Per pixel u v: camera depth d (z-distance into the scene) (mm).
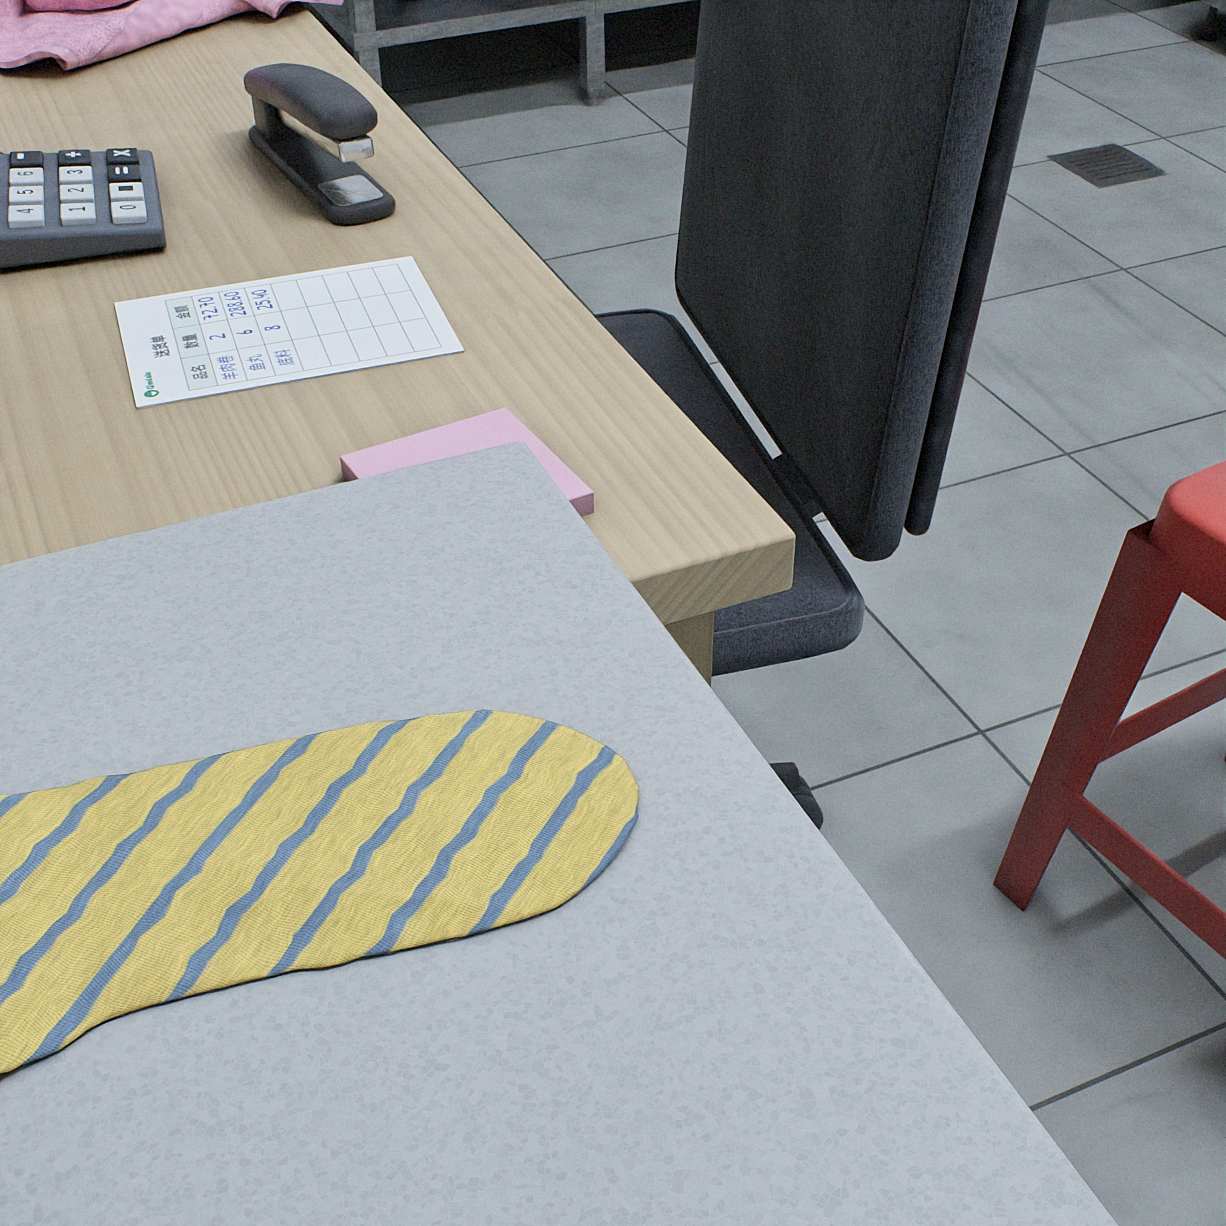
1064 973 1400
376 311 769
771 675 1715
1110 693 1280
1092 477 2011
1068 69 3145
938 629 1775
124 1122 305
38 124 963
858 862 1504
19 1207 290
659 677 406
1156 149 2831
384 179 894
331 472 662
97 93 1003
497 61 3188
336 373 725
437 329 755
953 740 1634
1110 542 1902
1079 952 1418
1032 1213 289
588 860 354
